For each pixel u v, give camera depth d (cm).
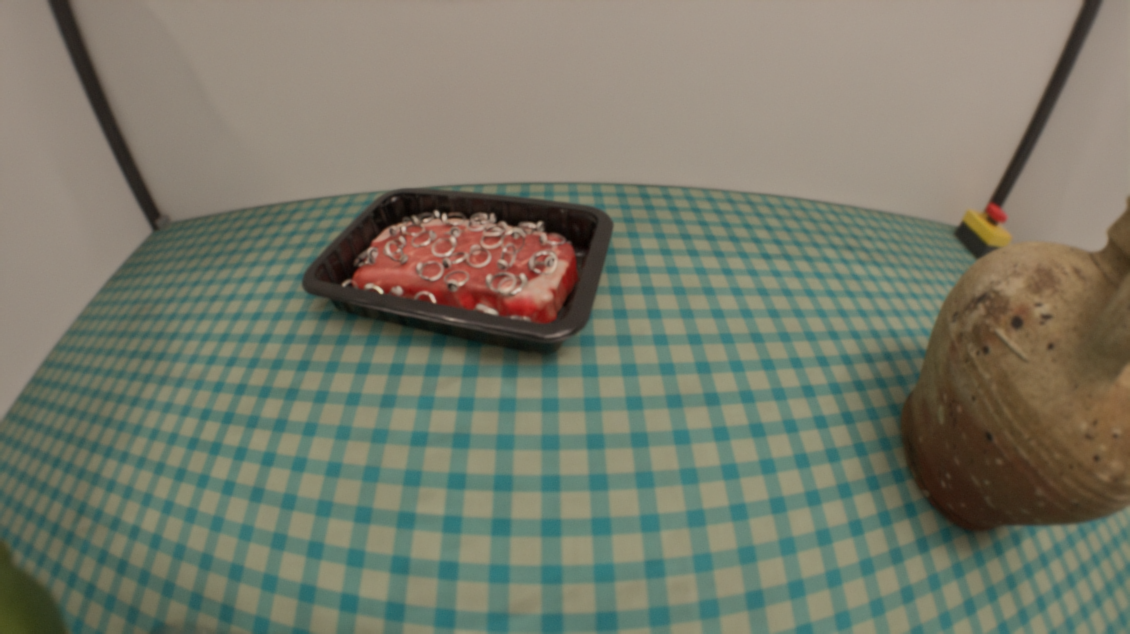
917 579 15.5
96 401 23.1
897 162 41.9
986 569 14.5
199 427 23.0
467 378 27.5
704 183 47.0
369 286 30.9
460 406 26.0
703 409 25.8
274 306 32.4
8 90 16.5
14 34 14.9
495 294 30.0
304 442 23.3
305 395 25.9
